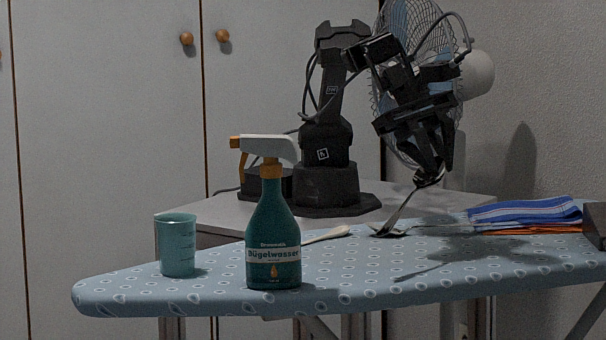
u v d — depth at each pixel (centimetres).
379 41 223.3
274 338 392.5
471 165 347.2
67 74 364.7
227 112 376.6
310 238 237.3
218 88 374.7
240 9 371.9
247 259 210.6
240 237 270.0
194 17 369.5
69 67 364.5
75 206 372.1
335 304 207.5
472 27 339.9
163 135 373.8
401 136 220.3
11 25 359.0
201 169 378.0
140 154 373.4
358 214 274.7
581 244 224.8
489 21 331.8
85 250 375.0
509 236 231.7
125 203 375.0
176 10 368.0
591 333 303.0
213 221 276.9
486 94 336.6
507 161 330.3
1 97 362.0
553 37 306.0
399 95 222.1
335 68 264.4
